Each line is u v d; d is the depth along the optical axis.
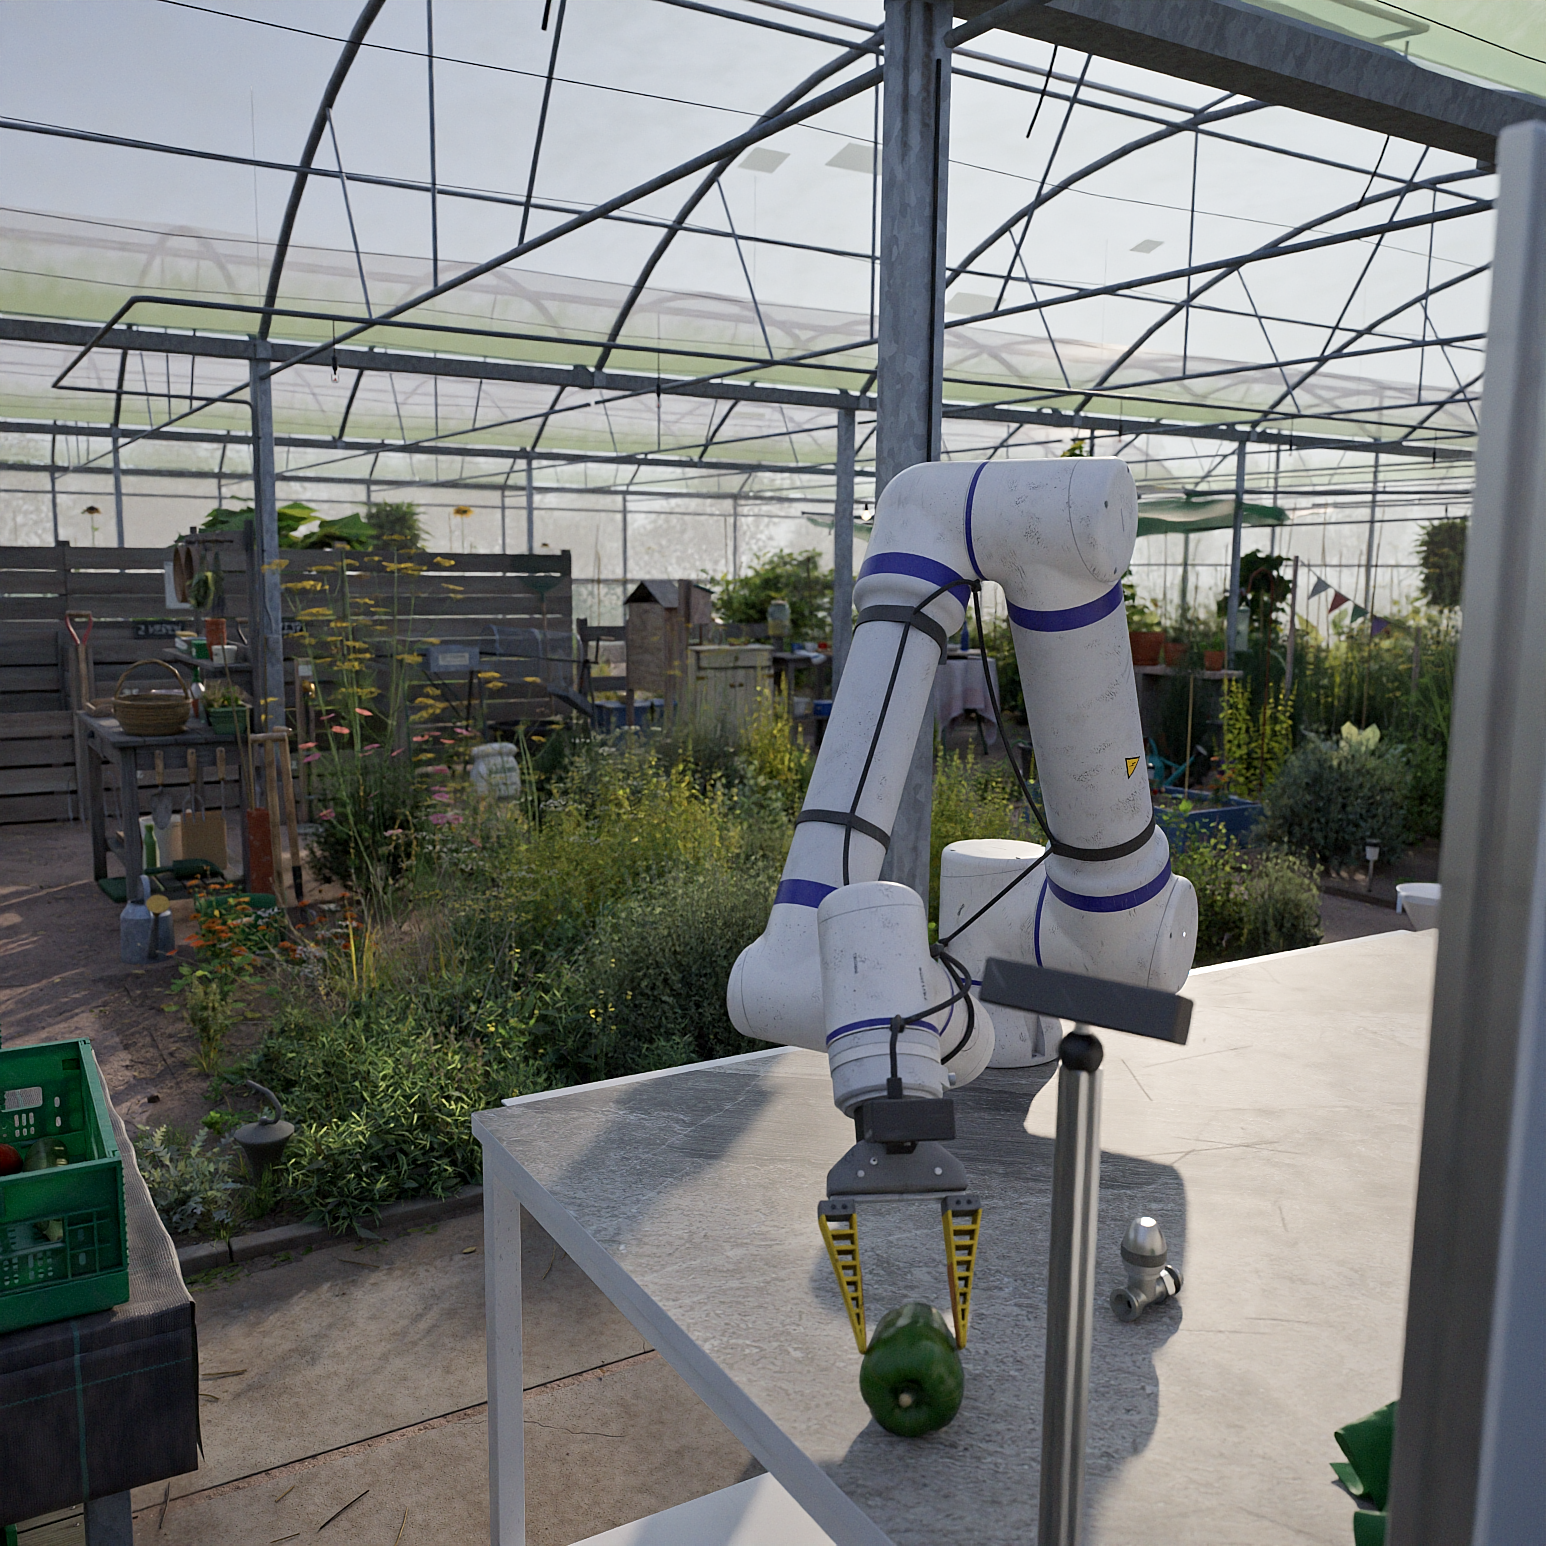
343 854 6.096
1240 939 5.257
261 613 7.890
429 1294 2.914
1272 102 3.356
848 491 9.995
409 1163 3.335
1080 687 1.599
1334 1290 1.329
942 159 2.803
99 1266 1.338
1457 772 0.575
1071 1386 0.858
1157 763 9.422
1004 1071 1.901
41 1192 1.304
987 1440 1.094
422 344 8.148
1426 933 2.661
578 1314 2.843
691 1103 1.775
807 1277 1.342
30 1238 1.463
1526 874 0.553
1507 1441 0.585
